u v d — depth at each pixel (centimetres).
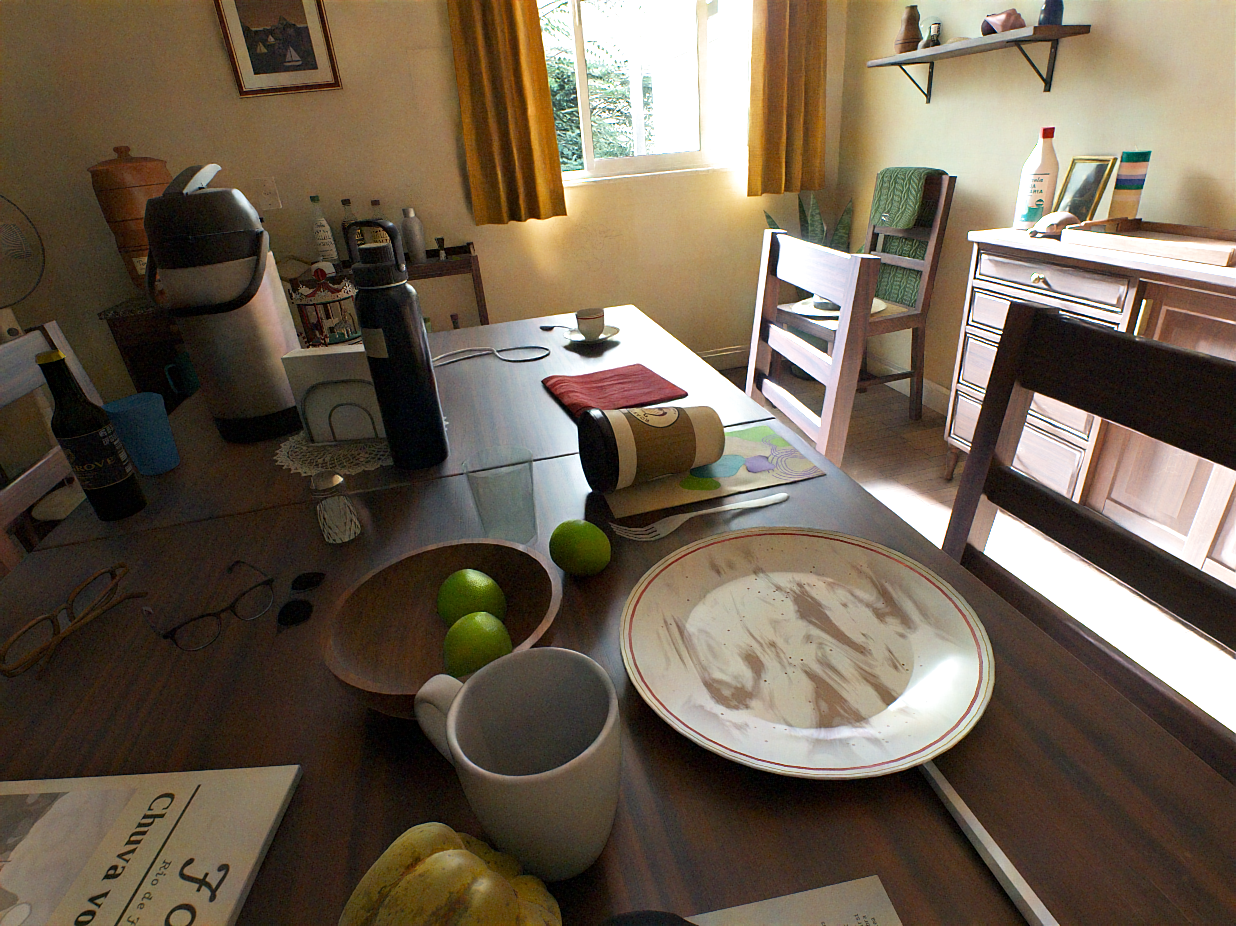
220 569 62.9
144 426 81.3
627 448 65.4
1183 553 140.2
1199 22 147.2
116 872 34.5
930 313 261.0
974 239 181.2
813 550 55.6
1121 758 36.8
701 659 46.2
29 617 58.0
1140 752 37.0
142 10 219.2
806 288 115.2
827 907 31.1
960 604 47.0
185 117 235.7
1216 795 34.1
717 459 72.3
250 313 85.6
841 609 49.7
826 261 107.7
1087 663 63.2
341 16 234.3
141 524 72.7
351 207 262.6
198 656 51.5
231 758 42.1
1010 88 203.1
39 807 38.6
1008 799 35.3
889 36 252.5
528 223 282.0
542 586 49.5
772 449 76.5
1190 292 130.9
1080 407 61.7
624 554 59.8
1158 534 147.4
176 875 34.2
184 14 222.6
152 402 81.4
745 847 34.2
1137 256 139.0
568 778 28.0
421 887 24.3
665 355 113.2
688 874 33.2
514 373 111.0
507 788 27.7
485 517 67.9
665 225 296.8
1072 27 171.9
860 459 233.9
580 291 300.4
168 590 60.3
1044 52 188.7
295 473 81.7
